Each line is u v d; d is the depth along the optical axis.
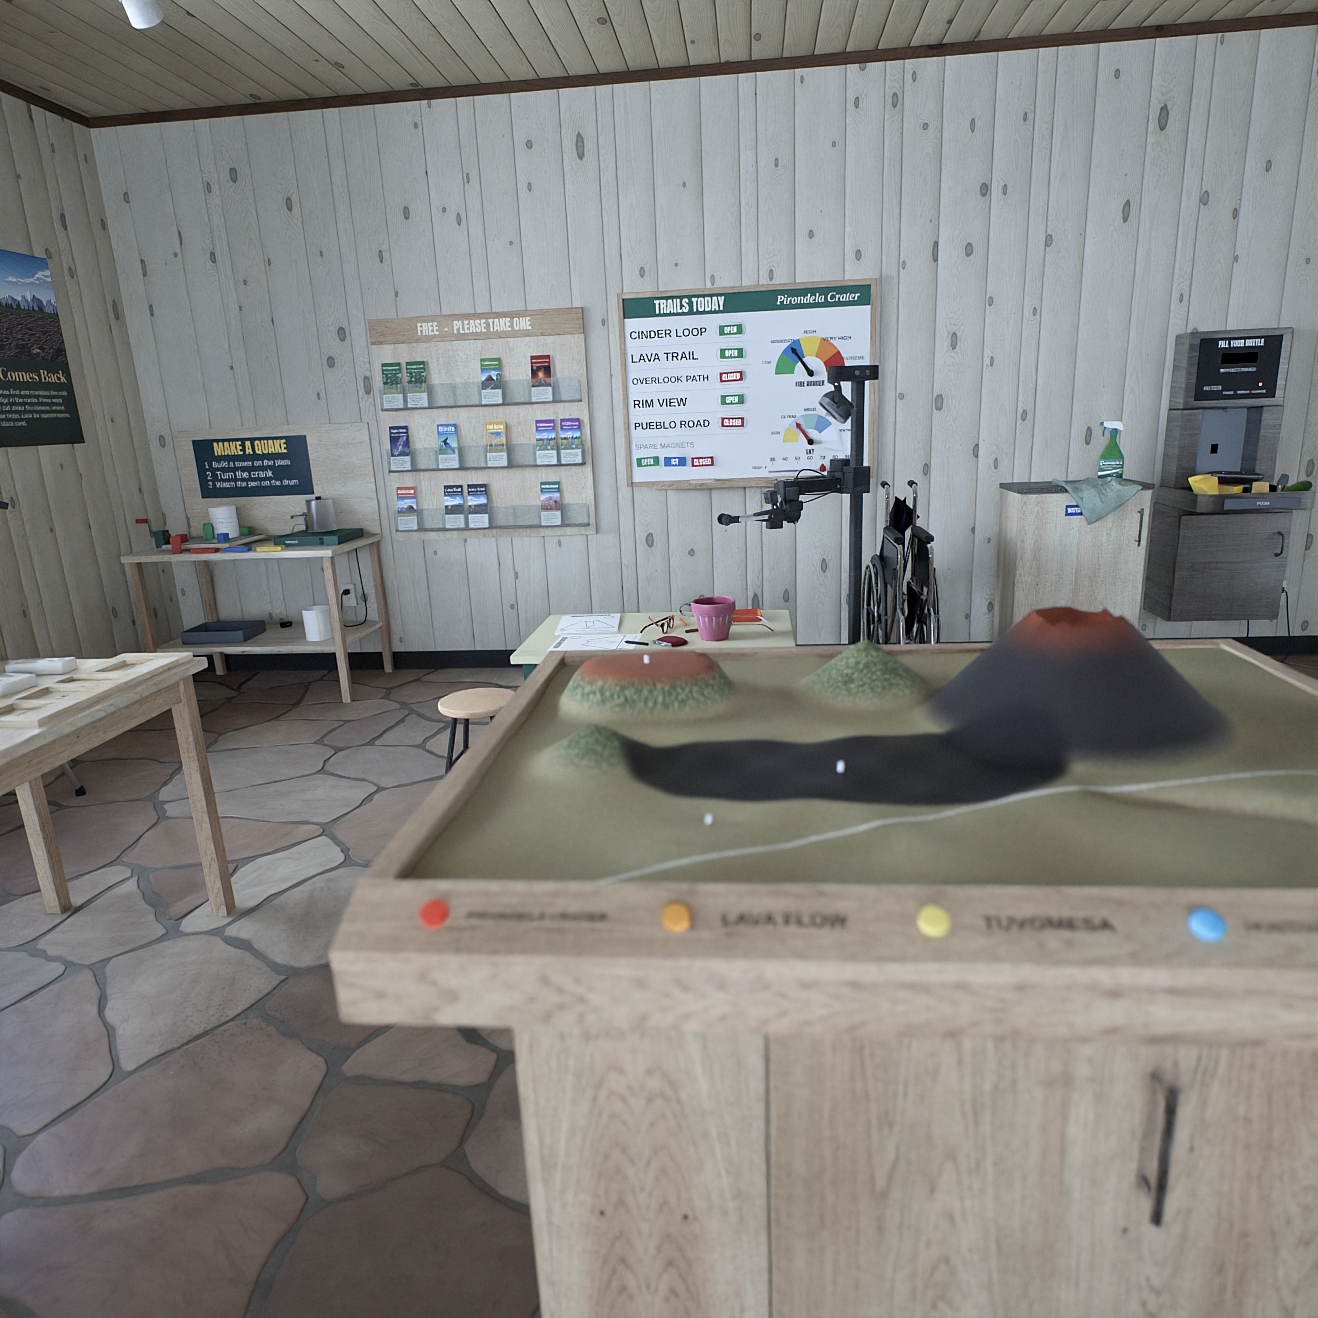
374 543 4.662
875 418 4.313
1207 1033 0.767
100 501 4.343
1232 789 1.029
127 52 3.583
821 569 4.532
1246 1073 0.929
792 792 1.077
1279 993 0.750
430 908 0.852
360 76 3.937
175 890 2.635
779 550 4.527
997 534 4.402
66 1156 1.676
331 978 2.181
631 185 4.144
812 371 4.228
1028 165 3.966
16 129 3.879
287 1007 2.079
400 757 3.604
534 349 4.362
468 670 4.814
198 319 4.502
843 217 4.093
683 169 4.105
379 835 2.928
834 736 1.263
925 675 1.514
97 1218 1.540
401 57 3.752
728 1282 1.070
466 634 4.810
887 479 4.383
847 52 3.906
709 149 4.072
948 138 3.968
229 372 4.558
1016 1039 0.786
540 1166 1.051
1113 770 1.097
